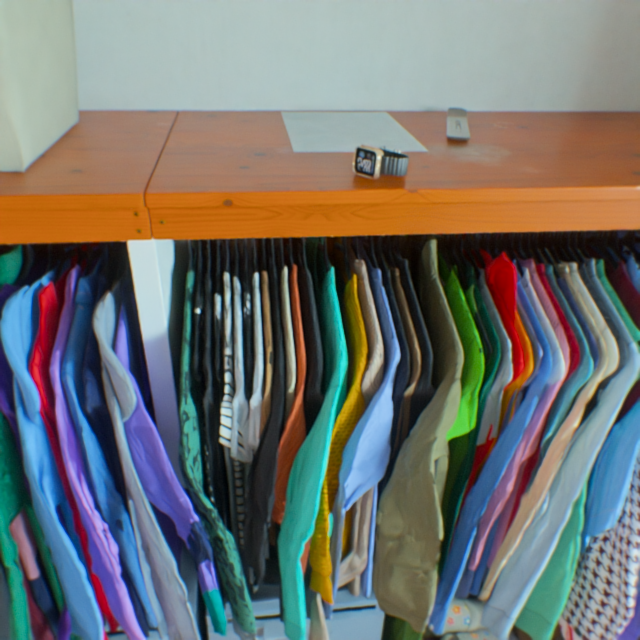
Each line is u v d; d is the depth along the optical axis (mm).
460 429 927
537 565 1029
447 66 1125
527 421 871
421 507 902
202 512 906
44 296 799
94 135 916
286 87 1109
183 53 1057
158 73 1069
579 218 792
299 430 866
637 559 1023
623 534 1023
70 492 892
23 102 710
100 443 861
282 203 710
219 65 1074
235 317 843
